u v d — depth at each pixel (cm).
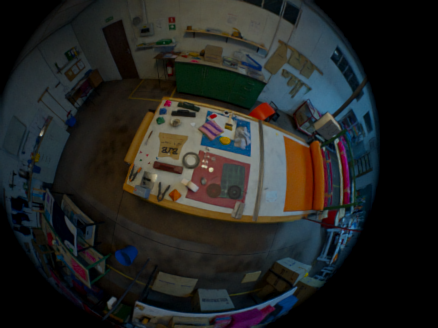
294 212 68.4
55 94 138.1
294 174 84.8
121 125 215.0
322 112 150.1
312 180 78.0
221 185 84.4
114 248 117.9
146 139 100.6
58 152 176.0
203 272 107.0
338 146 53.8
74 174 168.3
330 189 57.1
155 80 274.8
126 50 189.8
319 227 97.8
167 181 86.2
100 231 128.3
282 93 192.9
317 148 76.6
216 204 78.8
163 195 79.8
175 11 97.0
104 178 170.3
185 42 164.8
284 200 75.4
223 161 92.4
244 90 183.6
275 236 123.4
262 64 156.6
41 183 119.5
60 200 136.9
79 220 102.0
